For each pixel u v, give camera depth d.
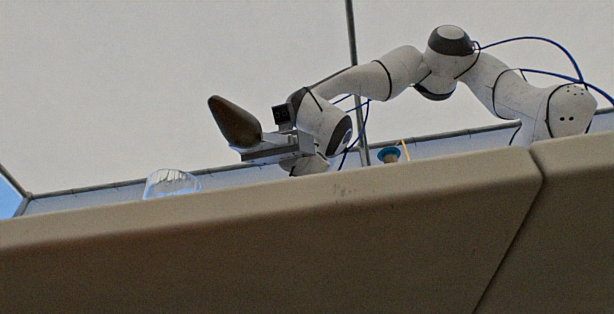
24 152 2.834
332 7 2.196
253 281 0.385
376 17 2.228
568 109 0.706
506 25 2.208
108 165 2.899
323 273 0.377
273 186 0.320
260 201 0.312
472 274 0.399
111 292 0.395
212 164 2.911
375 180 0.305
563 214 0.315
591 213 0.315
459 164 0.301
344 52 2.367
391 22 2.250
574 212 0.313
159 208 0.327
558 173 0.279
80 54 2.280
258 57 2.357
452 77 0.976
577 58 2.349
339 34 2.295
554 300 0.477
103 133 2.680
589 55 2.340
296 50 2.346
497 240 0.343
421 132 2.749
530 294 0.459
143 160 2.849
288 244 0.330
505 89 0.858
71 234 0.324
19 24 2.187
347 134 0.848
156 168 2.915
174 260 0.343
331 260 0.357
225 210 0.312
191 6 2.136
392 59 0.947
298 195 0.309
